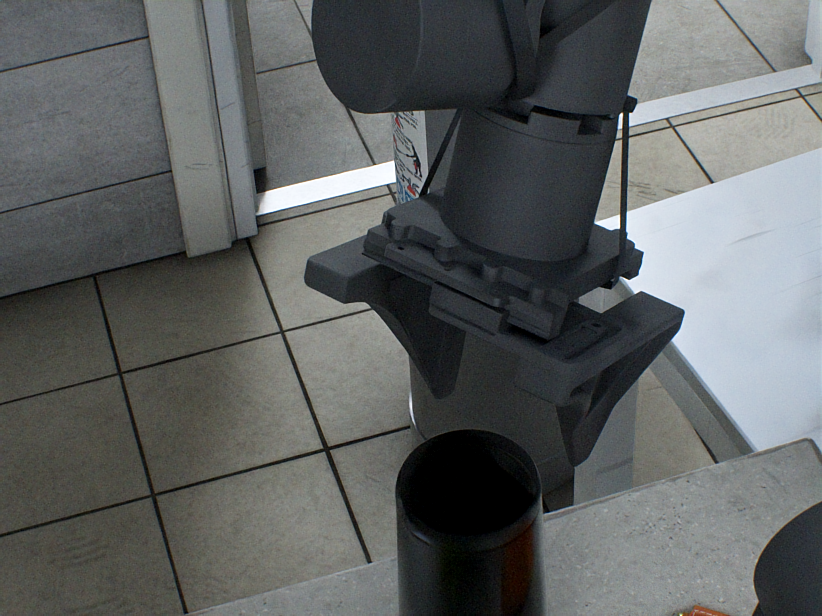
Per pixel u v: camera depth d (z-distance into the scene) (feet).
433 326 2.303
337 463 6.438
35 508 6.344
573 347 1.976
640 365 2.248
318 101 8.094
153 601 6.006
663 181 7.542
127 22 6.529
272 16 8.643
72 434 6.611
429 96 1.816
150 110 6.824
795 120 7.820
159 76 6.687
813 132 7.749
